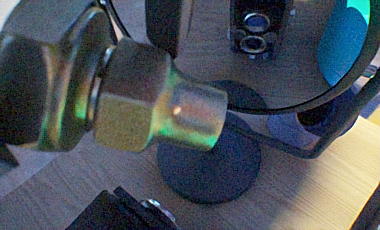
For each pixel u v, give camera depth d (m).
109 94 0.092
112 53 0.106
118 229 0.153
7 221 0.297
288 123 0.300
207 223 0.286
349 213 0.286
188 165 0.312
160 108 0.101
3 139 0.088
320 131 0.284
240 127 0.256
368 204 0.291
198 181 0.301
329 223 0.281
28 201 0.310
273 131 0.344
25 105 0.083
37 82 0.081
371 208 0.288
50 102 0.084
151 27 0.115
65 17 0.087
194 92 0.112
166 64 0.105
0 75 0.079
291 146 0.241
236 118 0.356
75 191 0.315
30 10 0.083
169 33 0.107
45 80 0.081
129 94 0.095
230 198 0.292
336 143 0.340
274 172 0.319
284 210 0.291
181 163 0.315
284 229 0.279
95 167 0.334
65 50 0.083
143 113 0.098
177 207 0.298
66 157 0.345
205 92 0.114
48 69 0.079
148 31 0.119
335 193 0.300
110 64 0.096
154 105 0.097
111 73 0.095
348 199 0.295
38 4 0.086
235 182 0.299
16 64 0.078
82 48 0.089
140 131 0.104
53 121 0.088
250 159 0.316
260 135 0.249
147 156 0.340
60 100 0.085
